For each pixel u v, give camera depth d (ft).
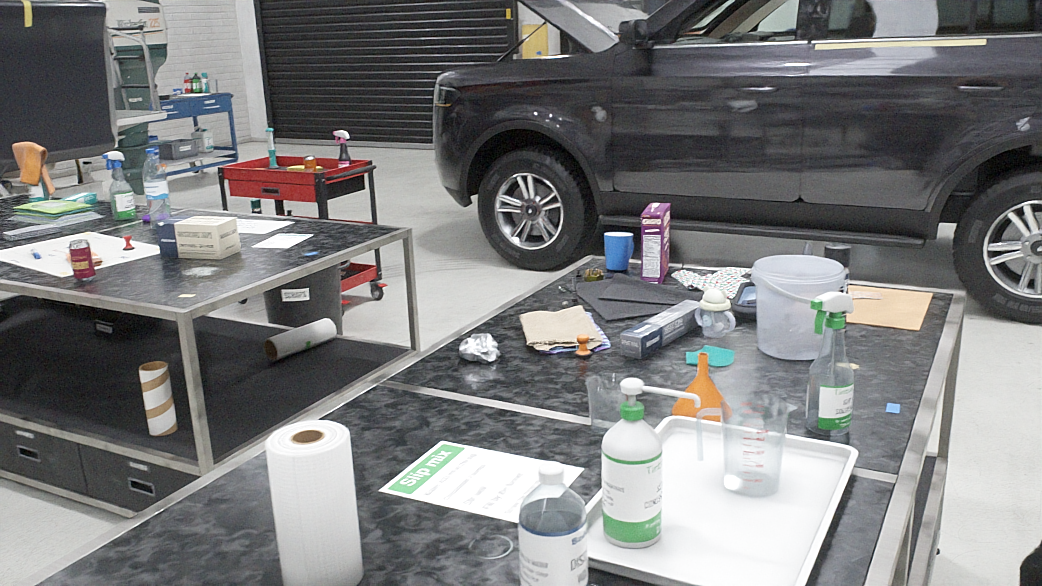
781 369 6.810
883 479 5.196
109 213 13.529
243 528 4.948
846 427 5.741
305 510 4.150
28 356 12.604
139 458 9.685
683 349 7.283
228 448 9.639
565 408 6.286
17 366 12.253
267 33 40.762
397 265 20.607
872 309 8.013
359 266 18.243
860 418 5.963
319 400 10.781
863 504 4.947
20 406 10.939
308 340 12.293
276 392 11.049
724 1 16.924
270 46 40.828
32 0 19.448
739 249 20.830
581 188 18.726
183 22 38.982
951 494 10.248
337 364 11.879
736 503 4.980
